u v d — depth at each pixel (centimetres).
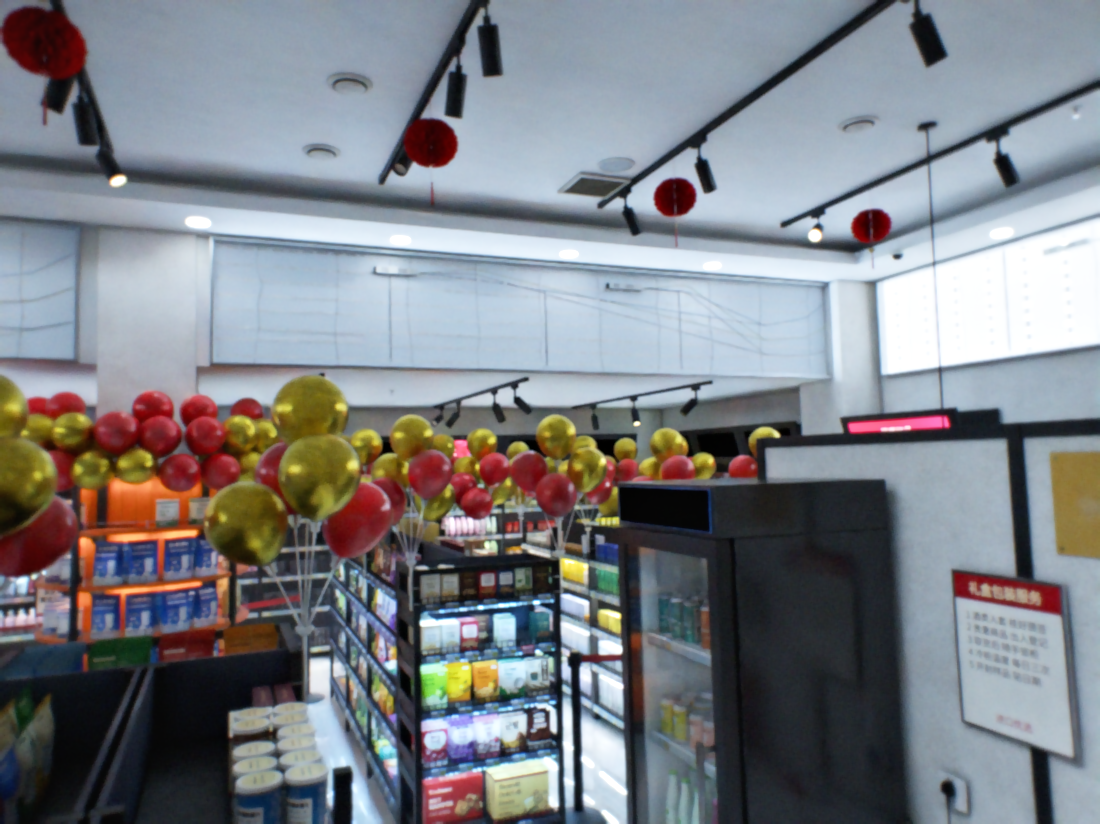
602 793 491.0
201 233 533.3
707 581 224.4
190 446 478.6
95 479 445.5
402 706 428.9
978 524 220.8
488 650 412.7
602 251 600.5
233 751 156.3
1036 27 341.1
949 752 229.8
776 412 860.3
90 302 510.6
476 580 417.0
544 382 693.2
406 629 438.5
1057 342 573.1
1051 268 577.7
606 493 619.3
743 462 555.3
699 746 218.0
